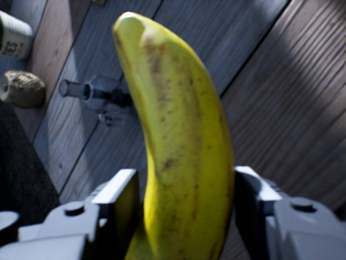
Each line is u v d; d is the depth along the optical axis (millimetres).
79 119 439
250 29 259
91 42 423
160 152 81
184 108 78
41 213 2108
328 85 216
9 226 53
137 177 100
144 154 345
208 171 77
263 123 249
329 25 217
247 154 258
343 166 209
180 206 78
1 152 2673
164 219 80
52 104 497
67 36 470
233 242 266
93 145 414
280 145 239
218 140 79
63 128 470
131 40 86
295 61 232
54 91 493
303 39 228
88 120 424
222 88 277
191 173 77
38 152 529
